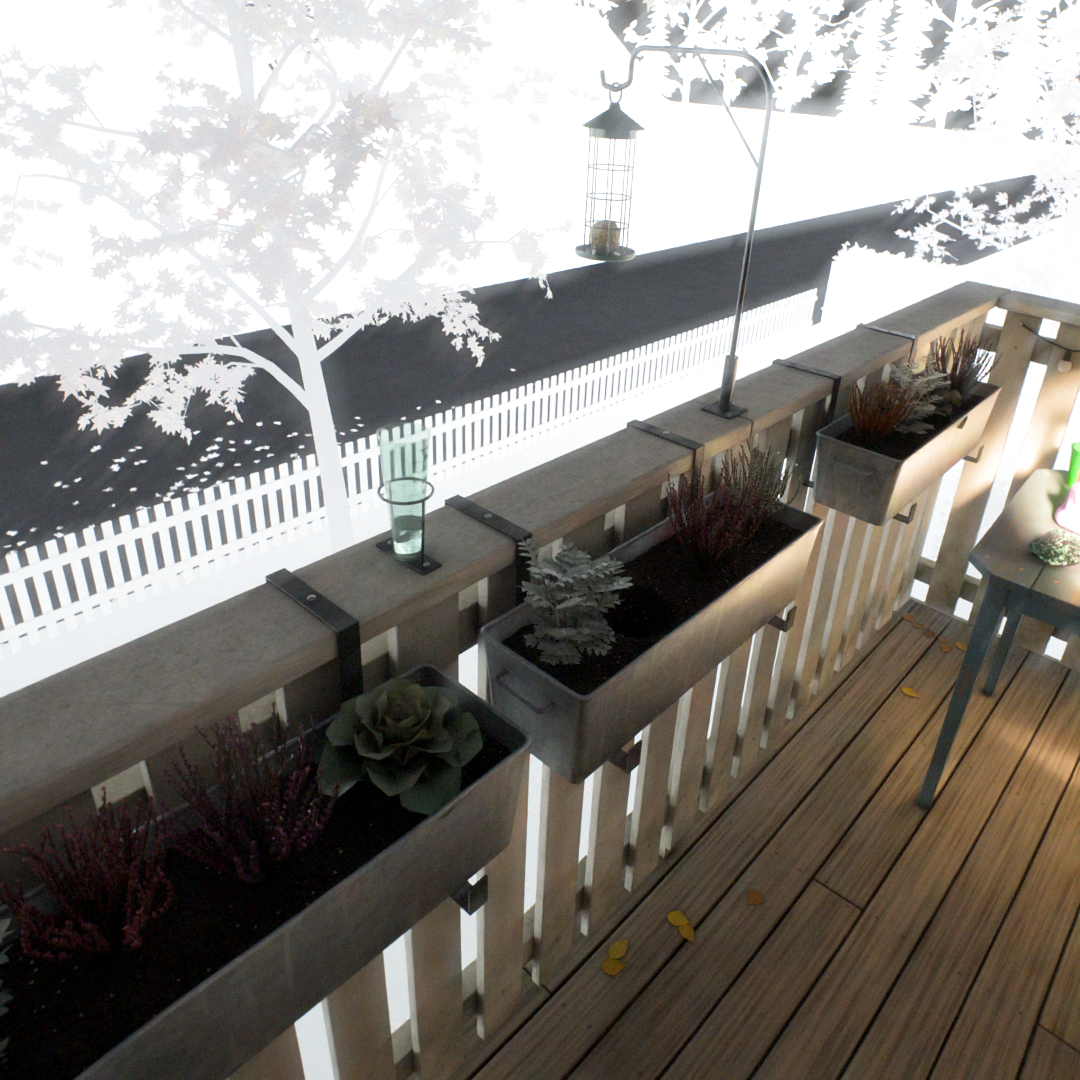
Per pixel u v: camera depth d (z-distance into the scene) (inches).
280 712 34.97
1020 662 105.01
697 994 65.10
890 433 64.29
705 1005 64.33
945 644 107.25
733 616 46.55
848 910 72.49
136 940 23.73
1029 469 97.45
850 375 67.68
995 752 90.65
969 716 95.61
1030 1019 64.26
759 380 64.36
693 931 69.82
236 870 25.08
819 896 73.63
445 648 41.04
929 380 65.66
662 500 54.50
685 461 51.65
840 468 64.07
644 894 72.91
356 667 35.33
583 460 49.83
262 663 32.15
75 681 30.58
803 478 69.72
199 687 30.78
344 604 35.77
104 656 31.93
